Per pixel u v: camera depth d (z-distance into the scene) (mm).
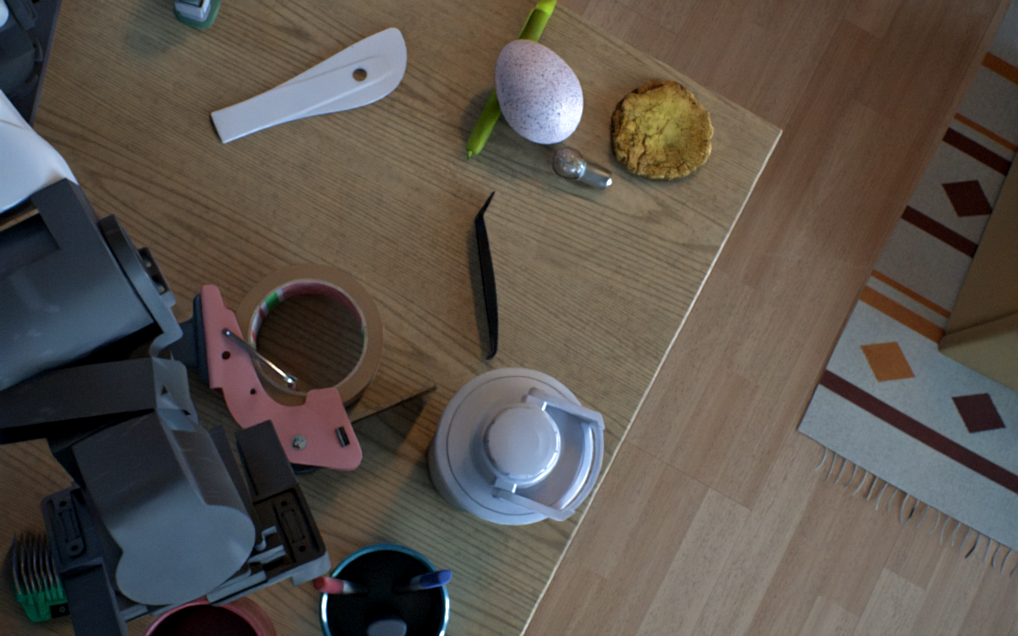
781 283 1731
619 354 929
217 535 509
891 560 1694
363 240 918
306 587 877
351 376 846
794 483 1693
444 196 930
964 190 1780
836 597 1677
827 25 1796
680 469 1676
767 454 1694
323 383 899
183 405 519
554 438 688
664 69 966
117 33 917
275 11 934
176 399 516
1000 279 1575
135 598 509
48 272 482
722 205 956
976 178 1785
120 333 506
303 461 830
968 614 1696
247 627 865
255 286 846
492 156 939
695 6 1775
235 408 829
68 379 499
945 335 1744
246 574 603
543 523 904
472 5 954
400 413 903
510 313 923
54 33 911
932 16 1818
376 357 851
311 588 878
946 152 1786
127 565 494
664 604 1648
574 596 1635
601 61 960
